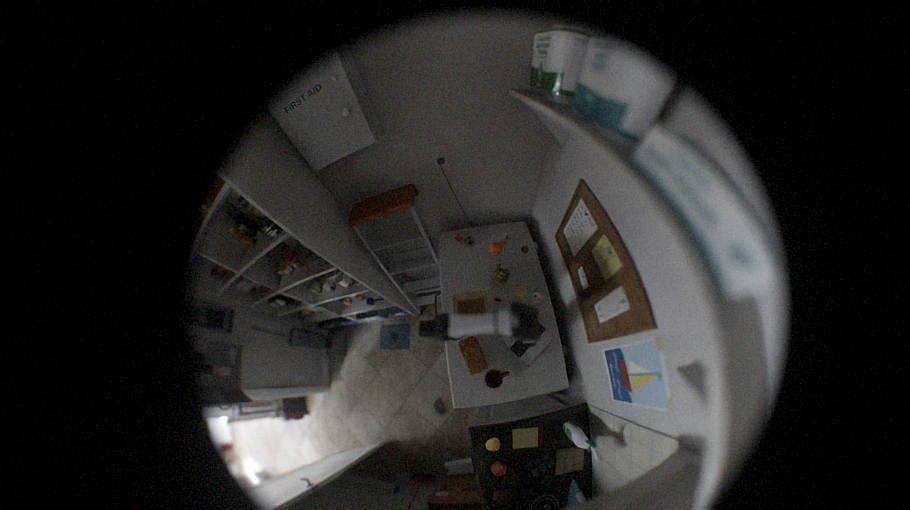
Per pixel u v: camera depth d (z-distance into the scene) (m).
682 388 0.230
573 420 0.662
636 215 0.318
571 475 0.570
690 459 0.136
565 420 0.665
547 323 0.864
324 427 1.383
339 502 0.707
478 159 0.670
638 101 0.093
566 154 0.507
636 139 0.156
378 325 1.766
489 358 0.824
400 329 1.743
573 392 0.853
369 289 1.015
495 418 0.810
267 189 0.246
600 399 0.589
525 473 0.593
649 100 0.082
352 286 1.029
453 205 0.941
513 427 0.670
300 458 1.178
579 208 0.549
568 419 0.666
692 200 0.092
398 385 1.572
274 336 0.957
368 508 0.760
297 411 1.259
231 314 0.505
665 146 0.088
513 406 0.974
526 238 1.022
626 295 0.416
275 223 0.354
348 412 1.466
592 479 0.546
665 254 0.264
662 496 0.109
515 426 0.673
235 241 0.339
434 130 0.490
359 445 1.348
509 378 0.792
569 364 0.893
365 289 1.016
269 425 1.270
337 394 1.526
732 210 0.052
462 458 1.343
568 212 0.633
